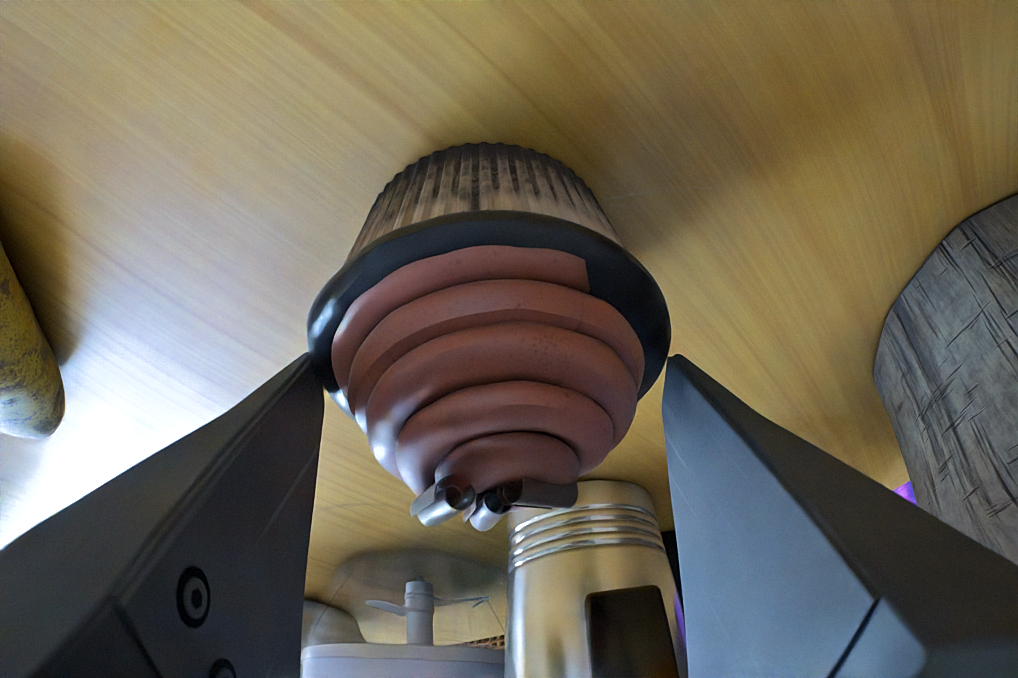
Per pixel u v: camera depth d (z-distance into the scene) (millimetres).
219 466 64
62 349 143
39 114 84
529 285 81
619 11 88
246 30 84
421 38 90
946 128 101
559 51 94
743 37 91
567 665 162
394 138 106
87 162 97
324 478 205
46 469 210
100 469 205
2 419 117
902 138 105
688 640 86
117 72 82
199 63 87
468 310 79
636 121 106
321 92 96
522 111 103
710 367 166
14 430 124
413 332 81
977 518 101
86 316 133
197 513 57
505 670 183
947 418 118
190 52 84
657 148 110
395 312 84
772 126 106
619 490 213
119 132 93
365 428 95
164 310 135
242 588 66
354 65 93
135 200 108
